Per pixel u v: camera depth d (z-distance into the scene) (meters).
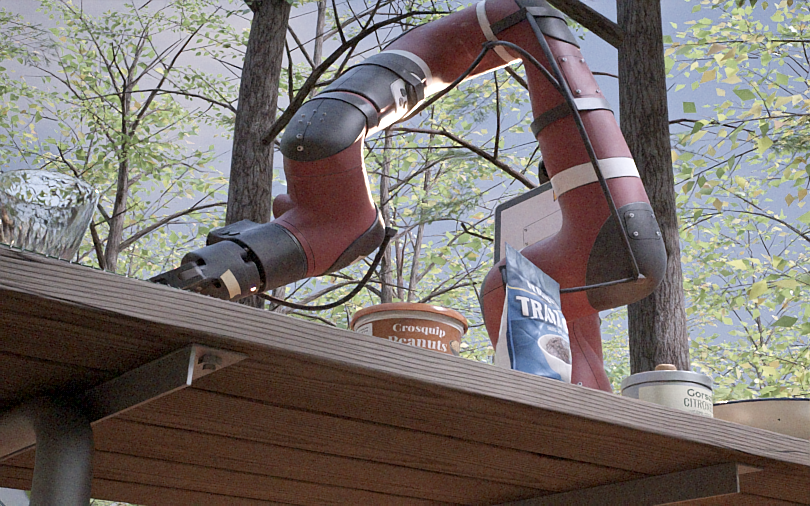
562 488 1.376
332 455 1.230
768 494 1.389
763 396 21.153
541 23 1.496
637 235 1.455
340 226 1.289
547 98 1.485
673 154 19.611
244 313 0.871
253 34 12.724
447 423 1.084
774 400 1.337
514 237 1.786
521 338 1.137
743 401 1.346
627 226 1.453
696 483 1.247
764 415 1.336
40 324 0.828
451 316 1.053
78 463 0.904
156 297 0.830
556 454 1.201
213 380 0.958
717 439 1.162
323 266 1.294
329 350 0.907
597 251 1.455
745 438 1.190
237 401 1.021
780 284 19.638
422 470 1.296
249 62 12.533
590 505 1.356
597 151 1.466
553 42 1.493
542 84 1.488
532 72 1.497
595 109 1.483
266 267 1.240
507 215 1.818
